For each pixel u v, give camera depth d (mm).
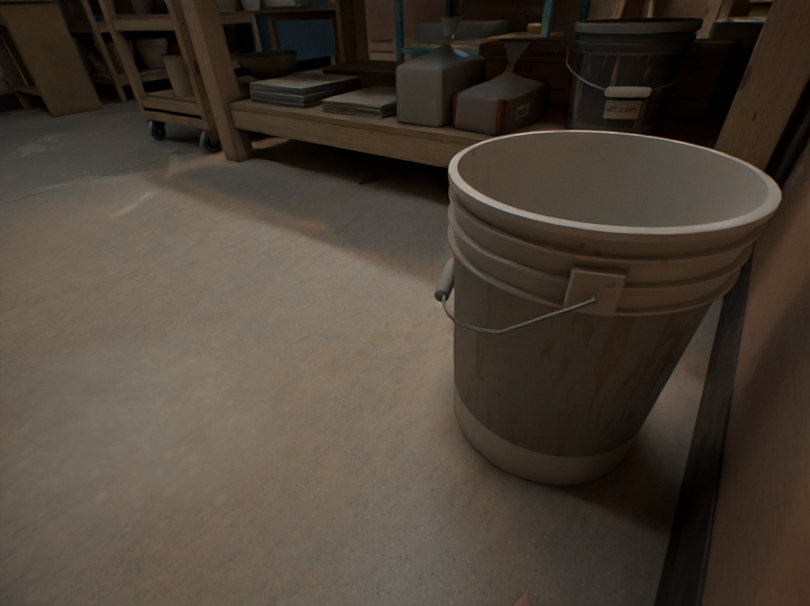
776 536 267
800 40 642
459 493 532
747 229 313
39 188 1537
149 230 1208
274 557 478
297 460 579
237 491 545
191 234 1176
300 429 621
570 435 468
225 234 1169
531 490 532
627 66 873
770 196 344
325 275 973
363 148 1305
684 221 488
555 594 439
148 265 1040
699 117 1135
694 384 666
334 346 770
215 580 461
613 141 519
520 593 441
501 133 1084
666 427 602
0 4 2276
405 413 639
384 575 459
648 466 554
